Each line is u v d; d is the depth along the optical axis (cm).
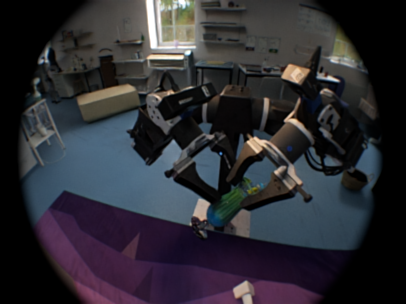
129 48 376.0
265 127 52.5
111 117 328.6
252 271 49.7
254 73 257.7
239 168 31.8
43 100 193.3
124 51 382.5
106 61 394.5
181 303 42.9
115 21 345.2
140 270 49.7
